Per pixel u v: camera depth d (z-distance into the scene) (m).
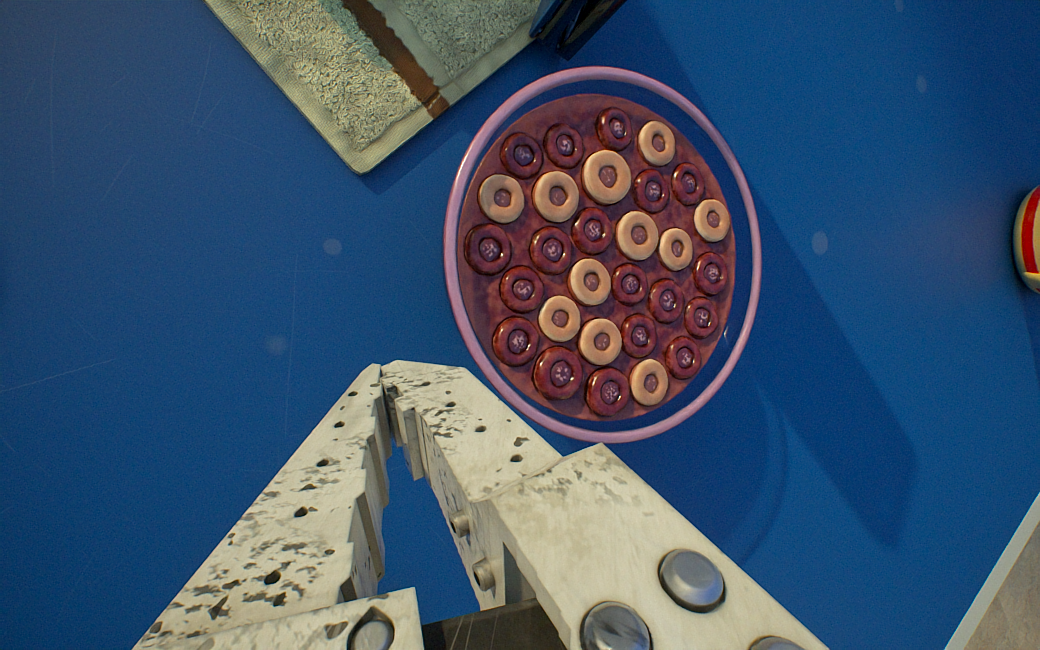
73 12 0.145
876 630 0.308
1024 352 0.379
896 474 0.314
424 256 0.189
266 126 0.166
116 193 0.150
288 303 0.170
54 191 0.144
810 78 0.275
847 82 0.288
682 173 0.167
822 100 0.280
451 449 0.075
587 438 0.146
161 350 0.155
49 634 0.145
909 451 0.320
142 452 0.154
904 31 0.310
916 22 0.315
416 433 0.090
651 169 0.164
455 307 0.129
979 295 0.351
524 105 0.205
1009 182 0.366
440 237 0.191
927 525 0.329
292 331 0.170
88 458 0.148
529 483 0.056
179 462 0.157
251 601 0.053
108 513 0.150
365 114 0.175
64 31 0.144
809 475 0.280
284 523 0.064
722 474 0.253
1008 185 0.365
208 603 0.053
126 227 0.151
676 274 0.169
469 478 0.069
